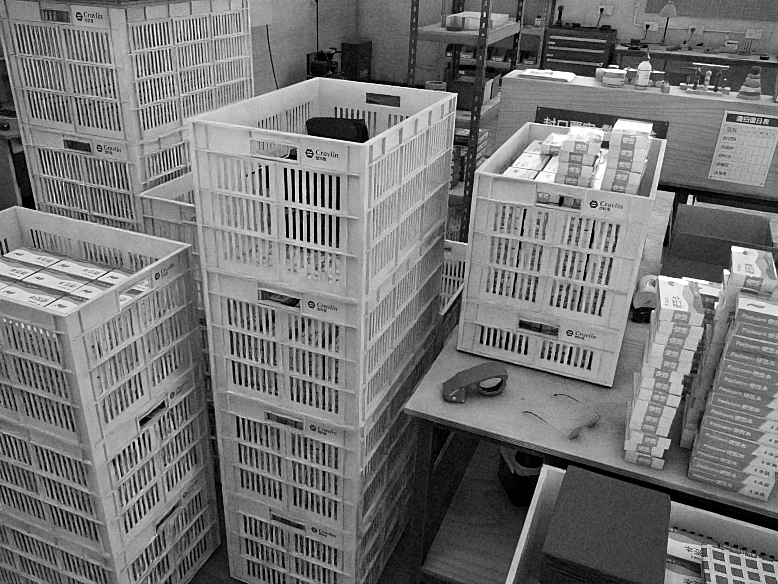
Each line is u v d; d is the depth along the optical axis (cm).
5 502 188.0
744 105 306.3
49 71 232.5
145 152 217.5
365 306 154.3
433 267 200.3
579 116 335.1
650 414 147.1
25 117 225.6
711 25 729.7
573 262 174.8
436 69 862.5
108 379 158.0
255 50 681.3
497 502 218.8
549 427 163.9
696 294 141.8
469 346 190.9
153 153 219.7
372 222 147.9
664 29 748.0
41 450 178.2
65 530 177.5
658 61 702.5
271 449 181.9
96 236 185.5
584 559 122.5
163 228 209.0
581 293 183.6
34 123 225.2
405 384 199.9
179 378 182.4
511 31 383.6
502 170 193.5
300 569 198.3
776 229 499.9
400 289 176.5
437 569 194.6
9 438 182.3
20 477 181.2
